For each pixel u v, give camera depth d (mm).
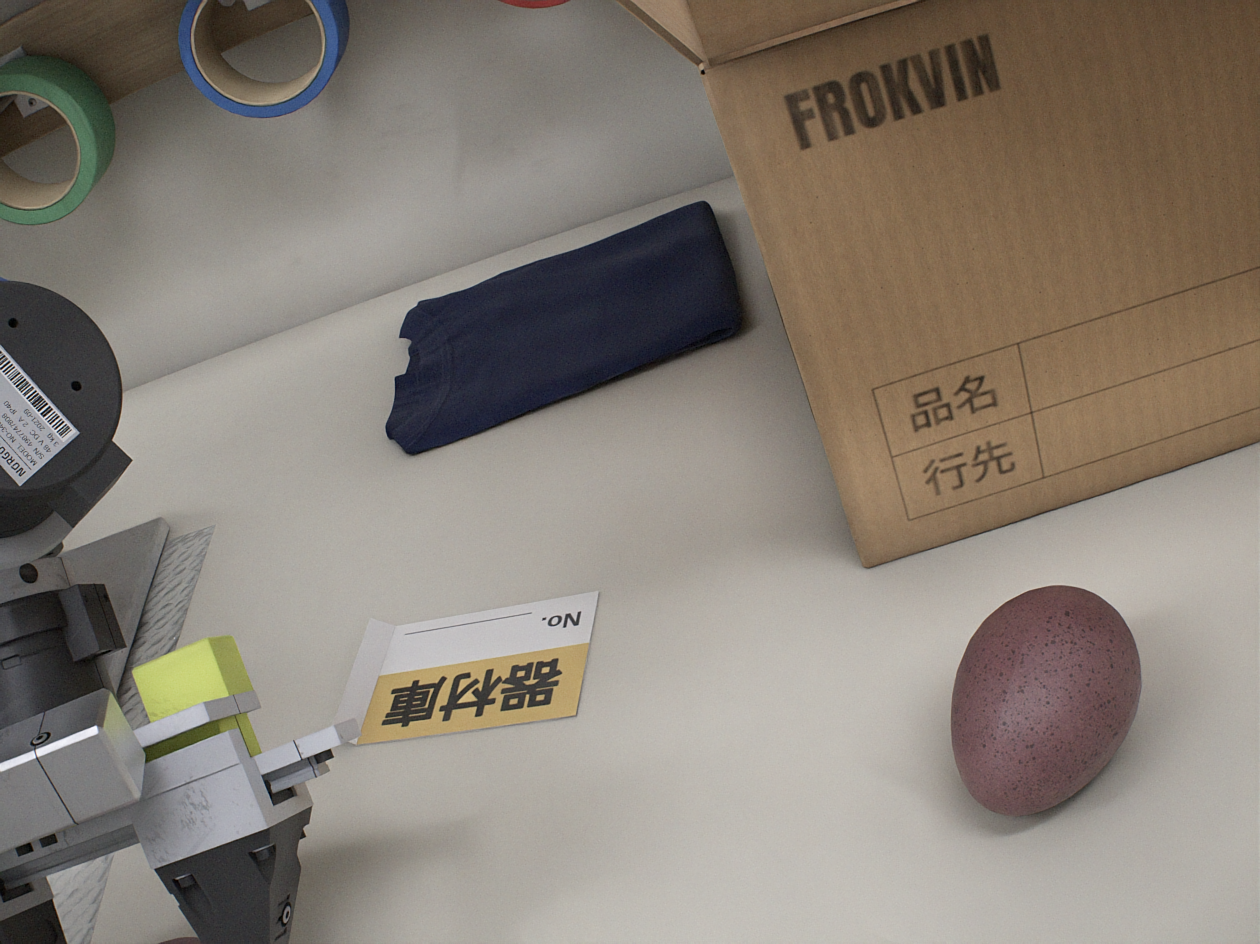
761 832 431
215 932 375
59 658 380
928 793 419
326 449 739
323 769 382
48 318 333
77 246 854
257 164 826
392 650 574
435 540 631
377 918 457
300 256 868
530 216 857
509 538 611
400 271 878
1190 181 415
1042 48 387
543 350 716
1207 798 376
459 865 465
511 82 800
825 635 493
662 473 609
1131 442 481
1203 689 408
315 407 784
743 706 479
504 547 607
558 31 781
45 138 804
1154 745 399
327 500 695
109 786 325
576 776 481
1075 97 396
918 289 438
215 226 851
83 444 329
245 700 397
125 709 611
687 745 474
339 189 840
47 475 321
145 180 828
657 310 710
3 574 376
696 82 804
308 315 895
